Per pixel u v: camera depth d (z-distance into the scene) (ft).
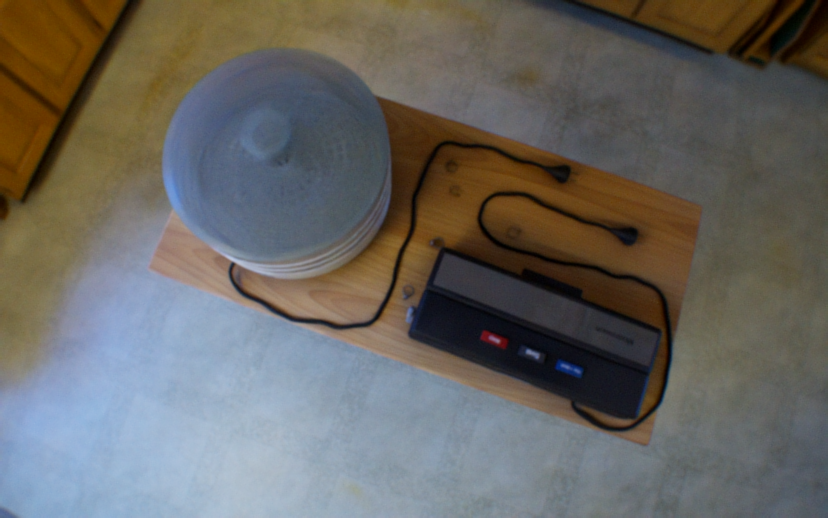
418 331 2.360
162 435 5.223
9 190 5.140
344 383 5.371
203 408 5.291
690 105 6.130
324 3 6.337
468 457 5.236
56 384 5.303
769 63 6.304
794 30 5.578
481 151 2.824
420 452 5.239
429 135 2.839
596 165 5.932
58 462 5.129
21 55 4.648
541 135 5.998
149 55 6.157
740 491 5.180
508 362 2.335
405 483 5.173
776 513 5.126
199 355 5.405
